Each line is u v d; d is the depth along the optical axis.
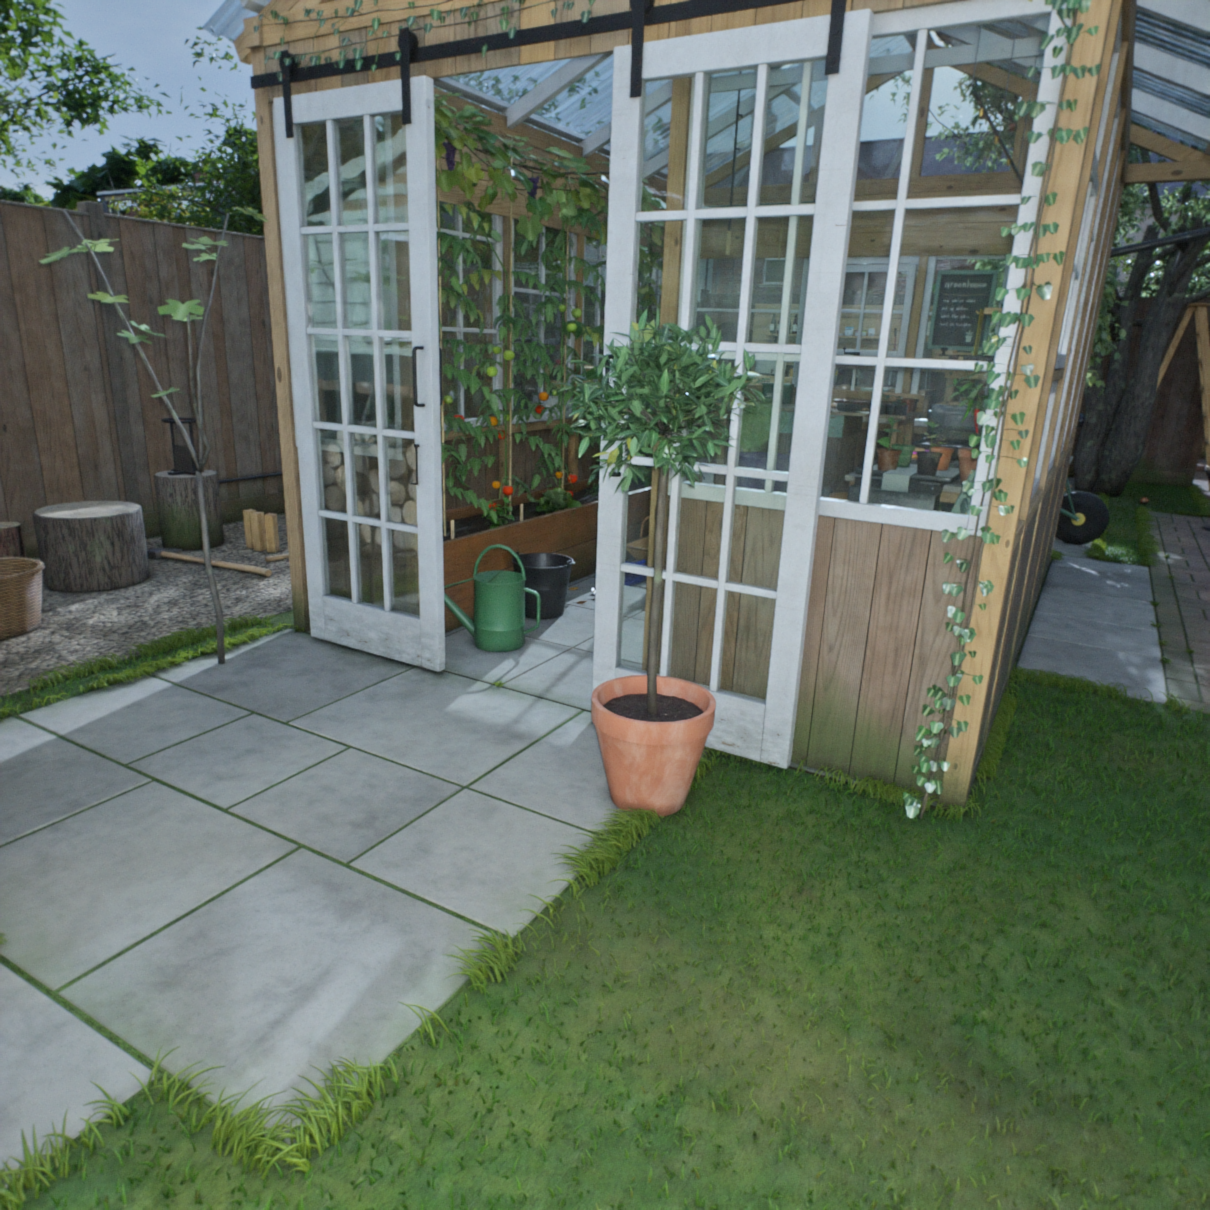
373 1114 1.401
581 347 5.118
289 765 2.507
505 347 4.106
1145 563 5.402
